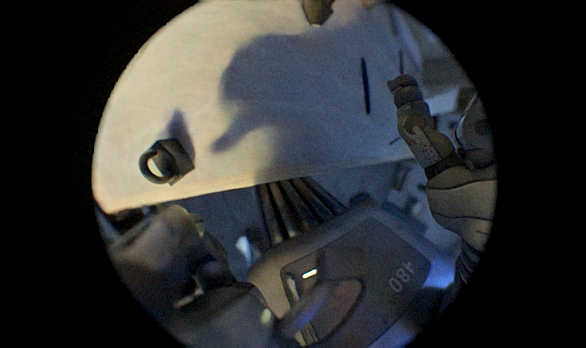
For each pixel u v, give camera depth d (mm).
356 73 141
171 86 59
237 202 1097
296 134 158
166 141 70
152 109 58
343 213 223
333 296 71
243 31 59
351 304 58
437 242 1332
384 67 143
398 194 2736
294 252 136
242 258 1546
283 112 137
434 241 1427
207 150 118
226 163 136
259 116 127
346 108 169
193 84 73
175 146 84
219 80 86
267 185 439
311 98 141
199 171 123
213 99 94
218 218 1075
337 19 72
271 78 109
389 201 3089
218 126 112
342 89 149
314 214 269
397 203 2782
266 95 118
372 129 218
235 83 96
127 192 64
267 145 149
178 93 69
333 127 176
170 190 111
